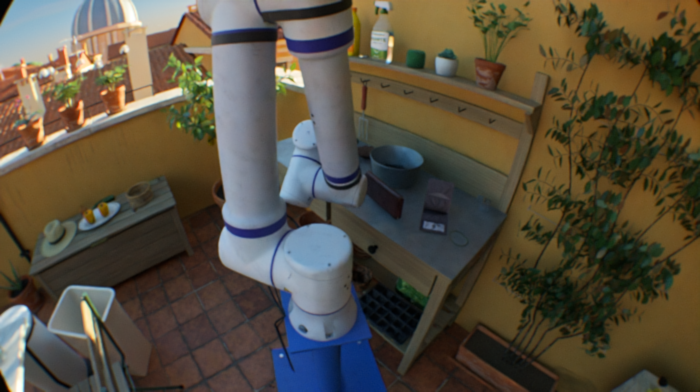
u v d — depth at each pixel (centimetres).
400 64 107.2
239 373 122.1
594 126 69.1
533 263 105.0
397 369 131.2
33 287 111.8
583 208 81.2
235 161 53.1
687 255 50.1
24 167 101.9
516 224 106.4
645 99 51.7
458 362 132.4
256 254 63.6
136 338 108.8
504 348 123.1
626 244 64.8
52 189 124.0
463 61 97.3
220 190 201.4
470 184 113.9
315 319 68.4
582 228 77.5
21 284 101.0
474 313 141.3
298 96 188.2
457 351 138.2
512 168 95.2
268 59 46.9
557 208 83.2
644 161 50.0
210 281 170.9
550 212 92.7
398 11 107.2
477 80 83.0
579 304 85.6
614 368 79.1
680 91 41.4
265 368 127.0
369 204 105.4
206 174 223.8
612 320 74.4
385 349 141.5
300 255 60.4
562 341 101.1
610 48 45.0
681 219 50.7
